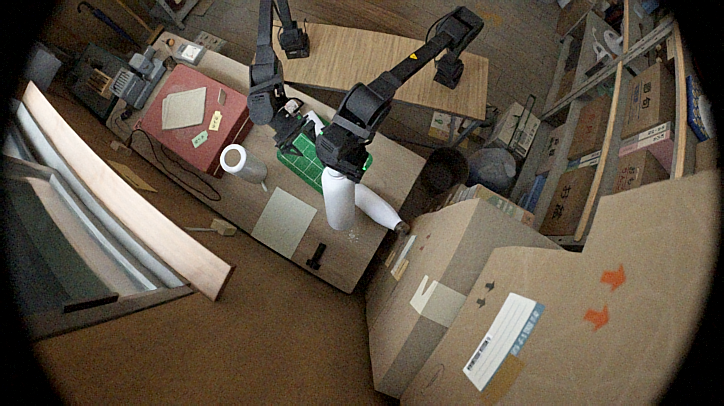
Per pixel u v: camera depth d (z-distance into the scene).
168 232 0.483
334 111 1.196
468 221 0.440
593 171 1.158
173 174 1.171
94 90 1.222
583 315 0.152
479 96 1.298
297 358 0.457
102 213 0.467
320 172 1.169
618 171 0.953
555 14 2.110
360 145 0.690
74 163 0.497
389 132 1.988
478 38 2.066
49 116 0.512
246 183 1.169
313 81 1.304
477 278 0.429
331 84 1.302
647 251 0.121
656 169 0.794
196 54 1.188
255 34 2.072
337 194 0.826
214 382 0.279
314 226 1.153
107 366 0.186
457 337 0.366
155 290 0.412
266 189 1.149
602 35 1.559
